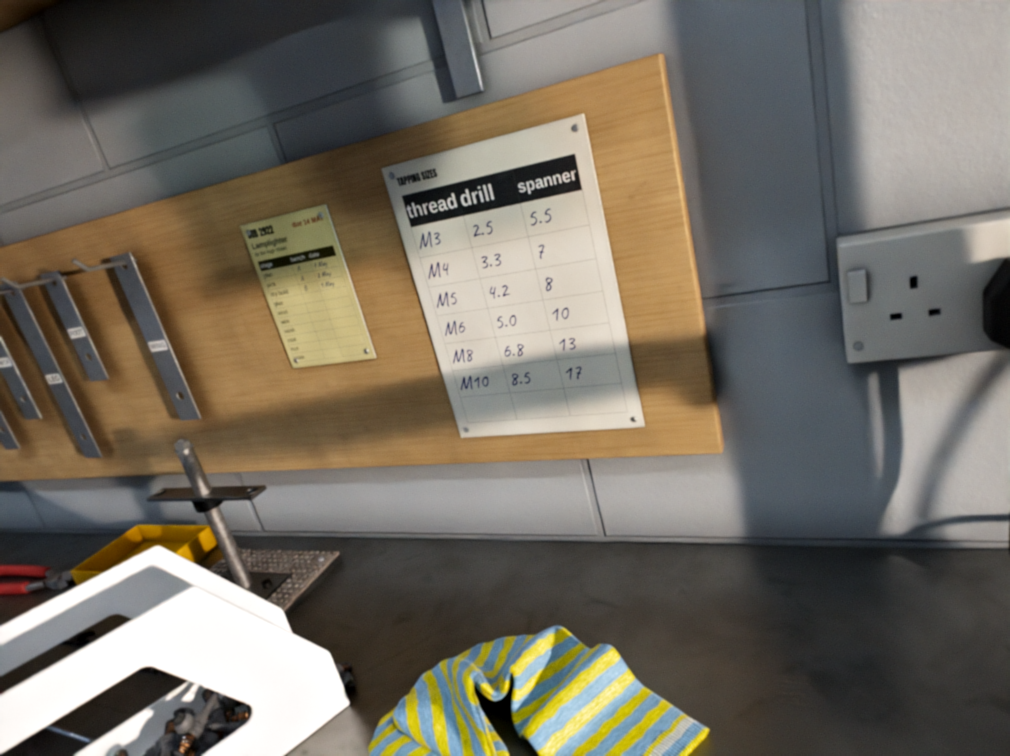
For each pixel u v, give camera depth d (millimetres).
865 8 426
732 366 550
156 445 836
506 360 600
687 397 553
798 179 478
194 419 764
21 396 900
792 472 567
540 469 661
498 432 635
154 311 719
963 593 493
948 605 486
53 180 747
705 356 534
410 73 551
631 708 463
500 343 595
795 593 534
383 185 578
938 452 517
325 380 691
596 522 662
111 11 632
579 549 661
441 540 740
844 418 533
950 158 441
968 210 449
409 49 543
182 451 668
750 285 519
